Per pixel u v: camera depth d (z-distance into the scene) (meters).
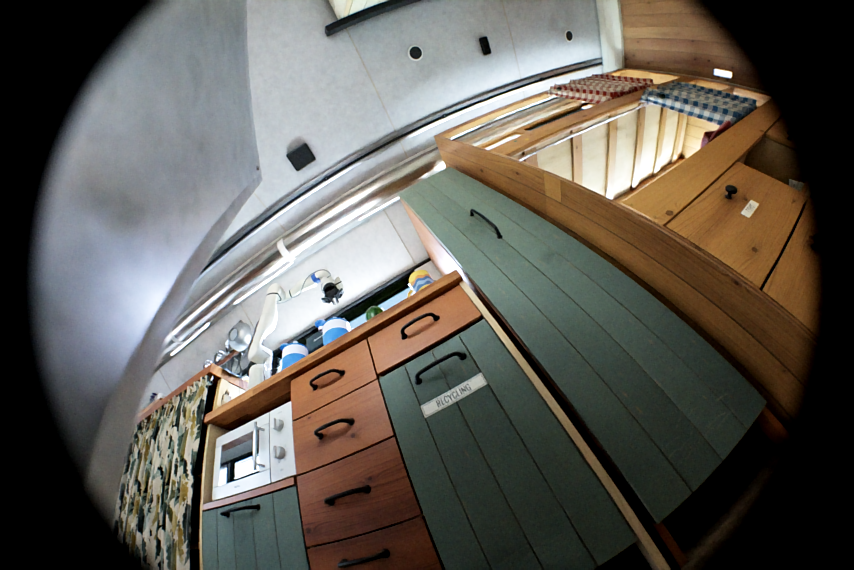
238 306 1.760
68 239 0.052
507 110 1.433
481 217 0.895
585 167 1.147
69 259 0.053
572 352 0.514
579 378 0.473
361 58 1.143
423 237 1.411
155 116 0.105
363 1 0.797
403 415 0.570
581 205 0.651
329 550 0.394
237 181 0.279
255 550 0.416
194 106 0.153
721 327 0.357
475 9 1.108
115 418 0.065
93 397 0.056
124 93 0.072
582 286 0.607
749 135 0.467
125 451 0.064
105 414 0.060
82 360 0.055
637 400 0.392
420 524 0.394
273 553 0.405
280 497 0.510
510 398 0.507
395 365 0.680
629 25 1.120
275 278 1.760
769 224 0.300
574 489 0.345
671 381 0.378
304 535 0.428
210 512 0.516
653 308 0.486
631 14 1.039
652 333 0.454
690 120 1.158
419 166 1.616
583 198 0.627
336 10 0.879
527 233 0.809
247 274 1.608
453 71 1.352
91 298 0.065
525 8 1.152
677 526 0.247
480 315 0.678
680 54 0.953
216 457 0.692
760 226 0.311
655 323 0.464
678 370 0.382
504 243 0.819
